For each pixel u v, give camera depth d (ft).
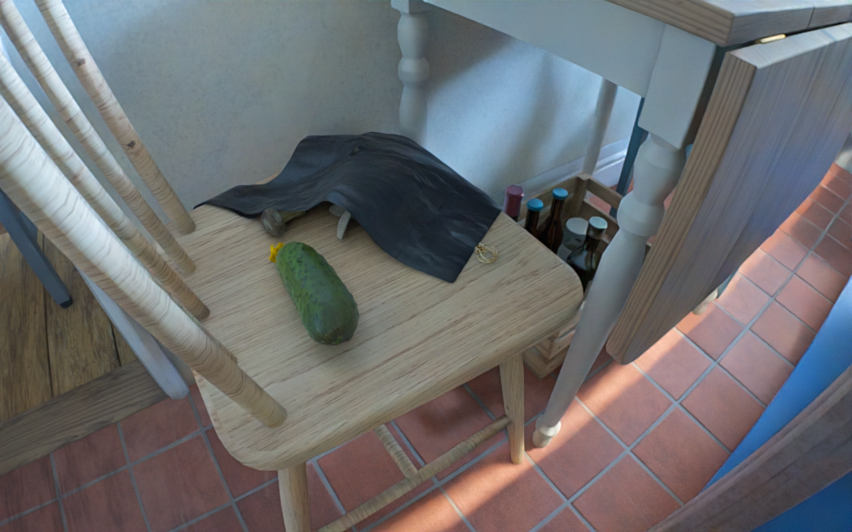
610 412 2.777
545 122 3.389
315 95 2.219
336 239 1.711
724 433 2.625
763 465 0.667
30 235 2.842
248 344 1.371
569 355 1.993
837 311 2.376
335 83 2.242
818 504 1.578
